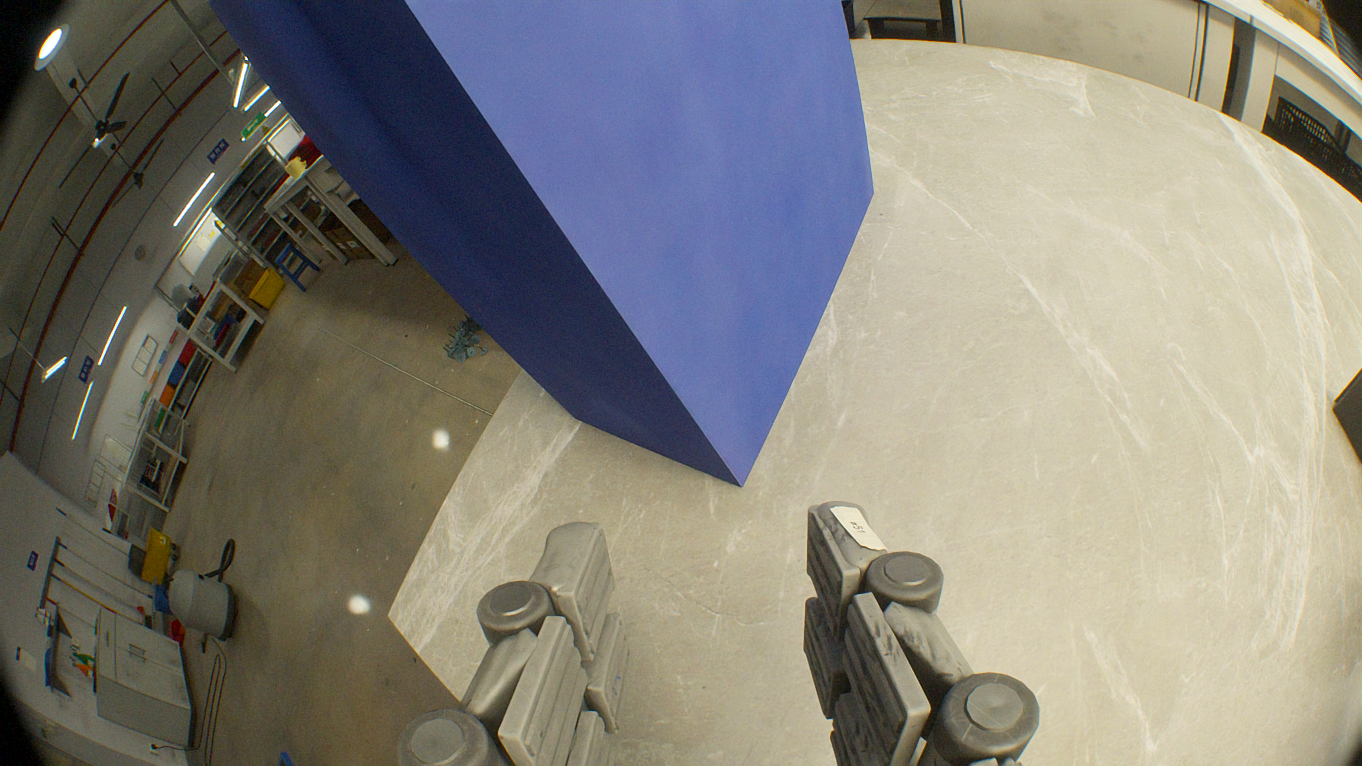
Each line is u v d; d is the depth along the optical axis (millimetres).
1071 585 163
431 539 312
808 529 107
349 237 2697
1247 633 95
